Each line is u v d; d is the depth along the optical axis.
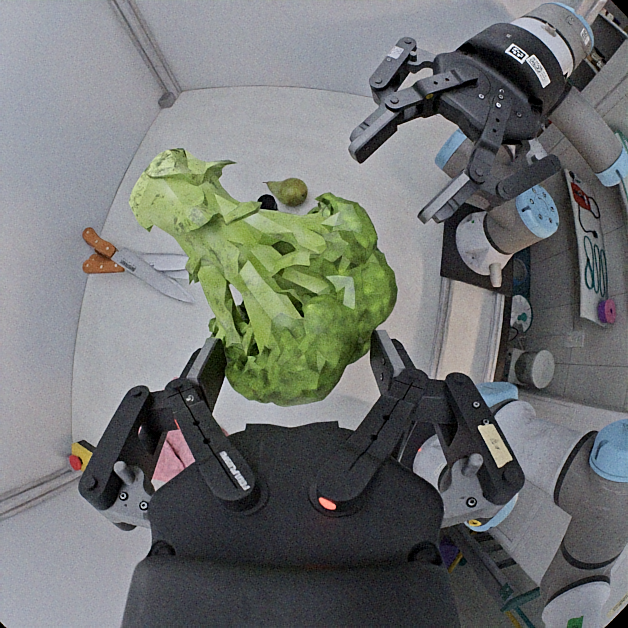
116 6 0.190
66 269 0.461
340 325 0.120
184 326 0.517
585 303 0.646
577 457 0.109
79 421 0.505
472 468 0.061
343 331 0.121
